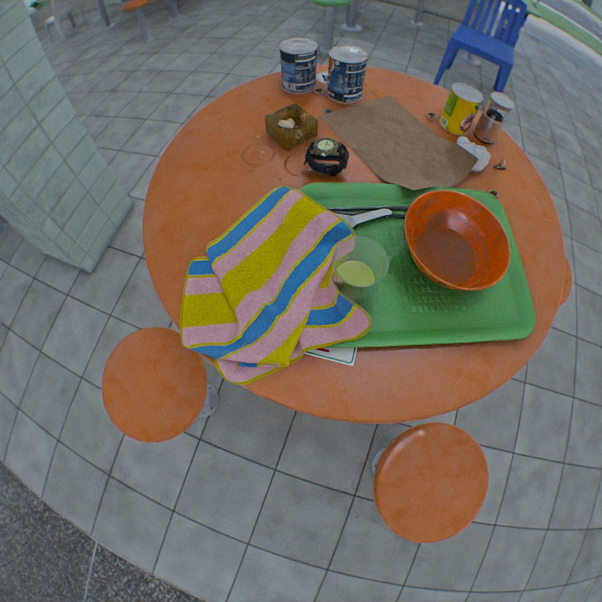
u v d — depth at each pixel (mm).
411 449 694
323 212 524
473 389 452
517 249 520
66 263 1376
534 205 593
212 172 605
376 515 1007
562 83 2232
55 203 1017
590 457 1038
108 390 732
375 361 470
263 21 2341
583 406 1131
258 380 458
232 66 1995
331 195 569
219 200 577
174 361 767
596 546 850
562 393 1158
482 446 1092
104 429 1098
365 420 438
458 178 598
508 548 923
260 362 445
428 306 496
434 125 673
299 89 695
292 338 449
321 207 533
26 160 809
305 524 996
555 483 1012
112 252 1396
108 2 3051
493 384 455
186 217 563
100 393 1151
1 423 1061
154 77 1984
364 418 439
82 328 1253
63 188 1030
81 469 1029
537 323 492
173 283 514
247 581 905
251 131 651
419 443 699
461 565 914
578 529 910
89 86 2021
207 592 878
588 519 921
